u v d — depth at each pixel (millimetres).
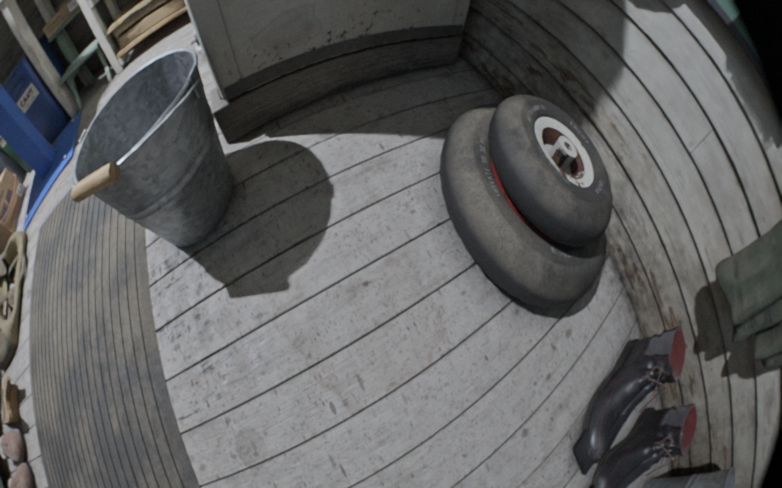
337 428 338
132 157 203
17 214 438
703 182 161
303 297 395
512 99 336
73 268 389
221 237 425
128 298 377
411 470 320
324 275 406
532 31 387
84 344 338
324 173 466
